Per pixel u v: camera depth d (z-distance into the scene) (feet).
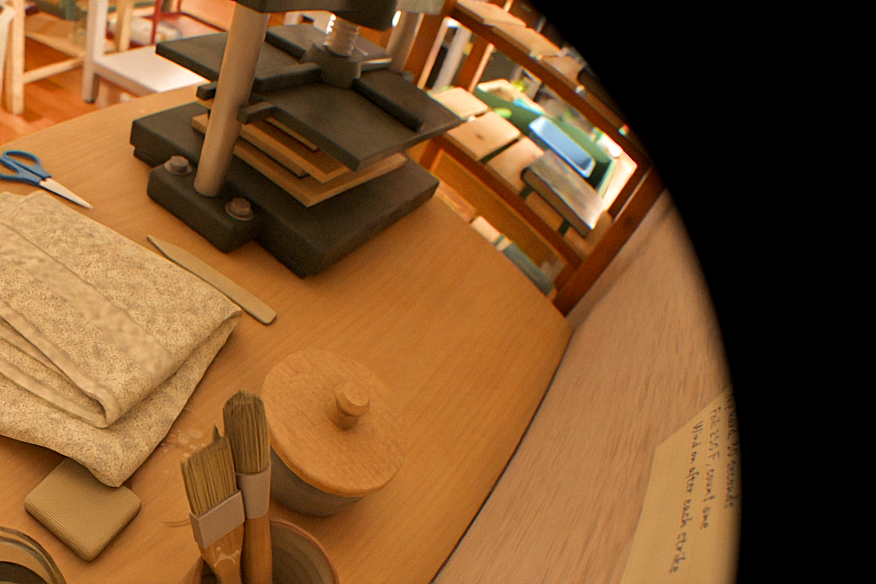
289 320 1.761
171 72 6.389
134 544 1.445
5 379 1.555
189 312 1.583
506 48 1.467
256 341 1.716
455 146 2.067
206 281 1.789
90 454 1.392
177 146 1.882
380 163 1.909
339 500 1.325
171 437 1.568
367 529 1.481
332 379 1.366
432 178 1.985
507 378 1.744
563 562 0.745
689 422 0.529
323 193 1.766
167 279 1.635
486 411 1.672
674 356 0.700
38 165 1.995
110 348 1.543
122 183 2.003
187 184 1.827
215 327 1.581
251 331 1.732
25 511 1.470
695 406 0.530
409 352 1.747
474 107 2.293
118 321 1.582
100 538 1.393
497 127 2.224
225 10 9.552
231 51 1.306
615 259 1.885
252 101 1.526
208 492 0.977
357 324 1.778
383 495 1.524
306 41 1.786
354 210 1.801
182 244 1.875
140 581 1.408
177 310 1.595
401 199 1.873
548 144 2.835
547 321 1.911
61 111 7.051
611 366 1.120
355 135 1.448
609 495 0.717
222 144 1.600
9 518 1.461
